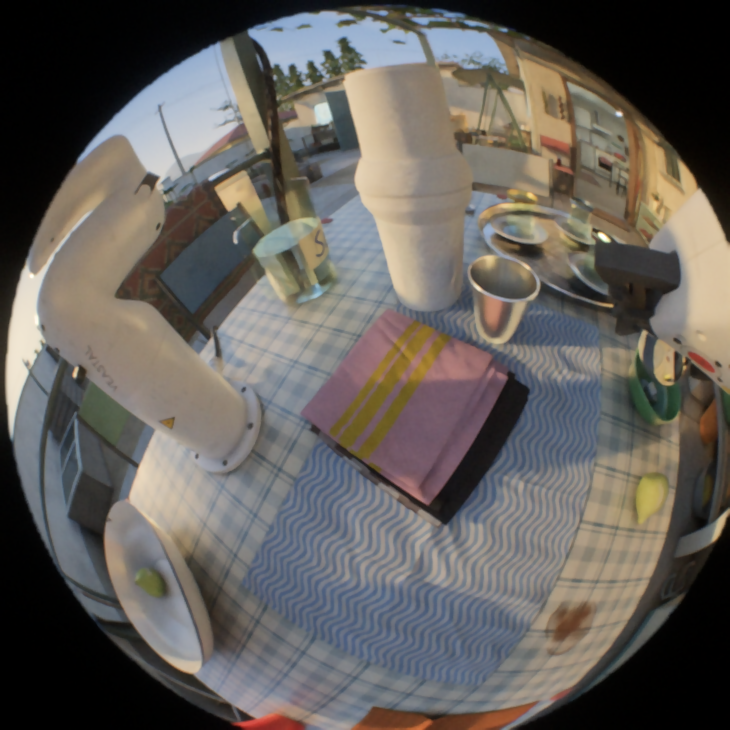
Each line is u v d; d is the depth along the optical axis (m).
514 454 0.222
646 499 0.126
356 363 0.291
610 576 0.119
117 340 0.118
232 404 0.265
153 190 0.111
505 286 0.271
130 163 0.067
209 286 0.672
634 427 0.194
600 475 0.185
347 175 3.123
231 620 0.163
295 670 0.126
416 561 0.191
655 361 0.104
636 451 0.180
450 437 0.233
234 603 0.178
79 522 0.599
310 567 0.200
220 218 0.630
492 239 0.393
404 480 0.215
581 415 0.222
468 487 0.213
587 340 0.264
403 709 0.080
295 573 0.198
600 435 0.206
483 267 0.258
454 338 0.292
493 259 0.251
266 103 0.483
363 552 0.202
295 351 0.339
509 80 1.170
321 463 0.255
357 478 0.241
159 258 0.534
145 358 0.149
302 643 0.151
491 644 0.124
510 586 0.158
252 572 0.200
